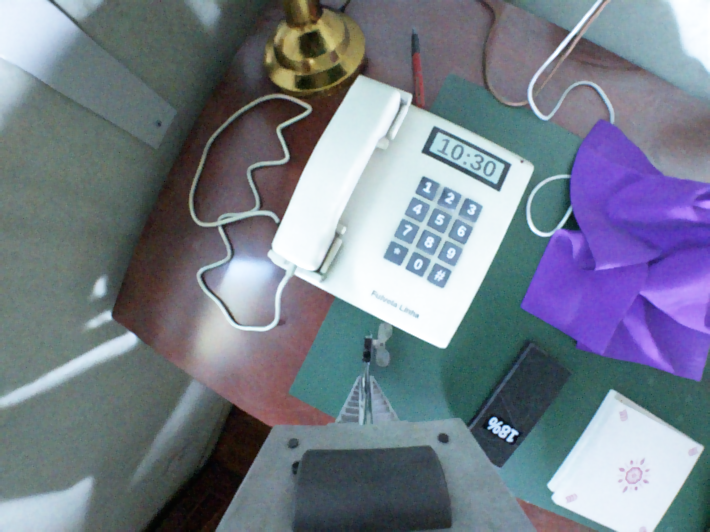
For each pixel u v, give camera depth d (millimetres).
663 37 202
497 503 70
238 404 249
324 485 73
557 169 227
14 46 123
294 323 246
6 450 218
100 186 221
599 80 225
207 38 244
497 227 197
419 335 212
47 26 131
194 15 218
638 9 194
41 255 194
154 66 212
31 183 167
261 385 247
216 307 253
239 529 65
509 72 233
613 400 210
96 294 265
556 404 223
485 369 230
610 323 201
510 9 234
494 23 231
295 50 211
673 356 209
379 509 67
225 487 914
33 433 243
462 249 199
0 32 115
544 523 221
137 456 483
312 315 244
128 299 262
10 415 212
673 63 215
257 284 249
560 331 225
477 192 197
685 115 216
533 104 223
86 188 209
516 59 233
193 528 715
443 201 198
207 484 887
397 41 243
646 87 220
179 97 254
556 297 221
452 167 198
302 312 245
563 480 213
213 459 1040
